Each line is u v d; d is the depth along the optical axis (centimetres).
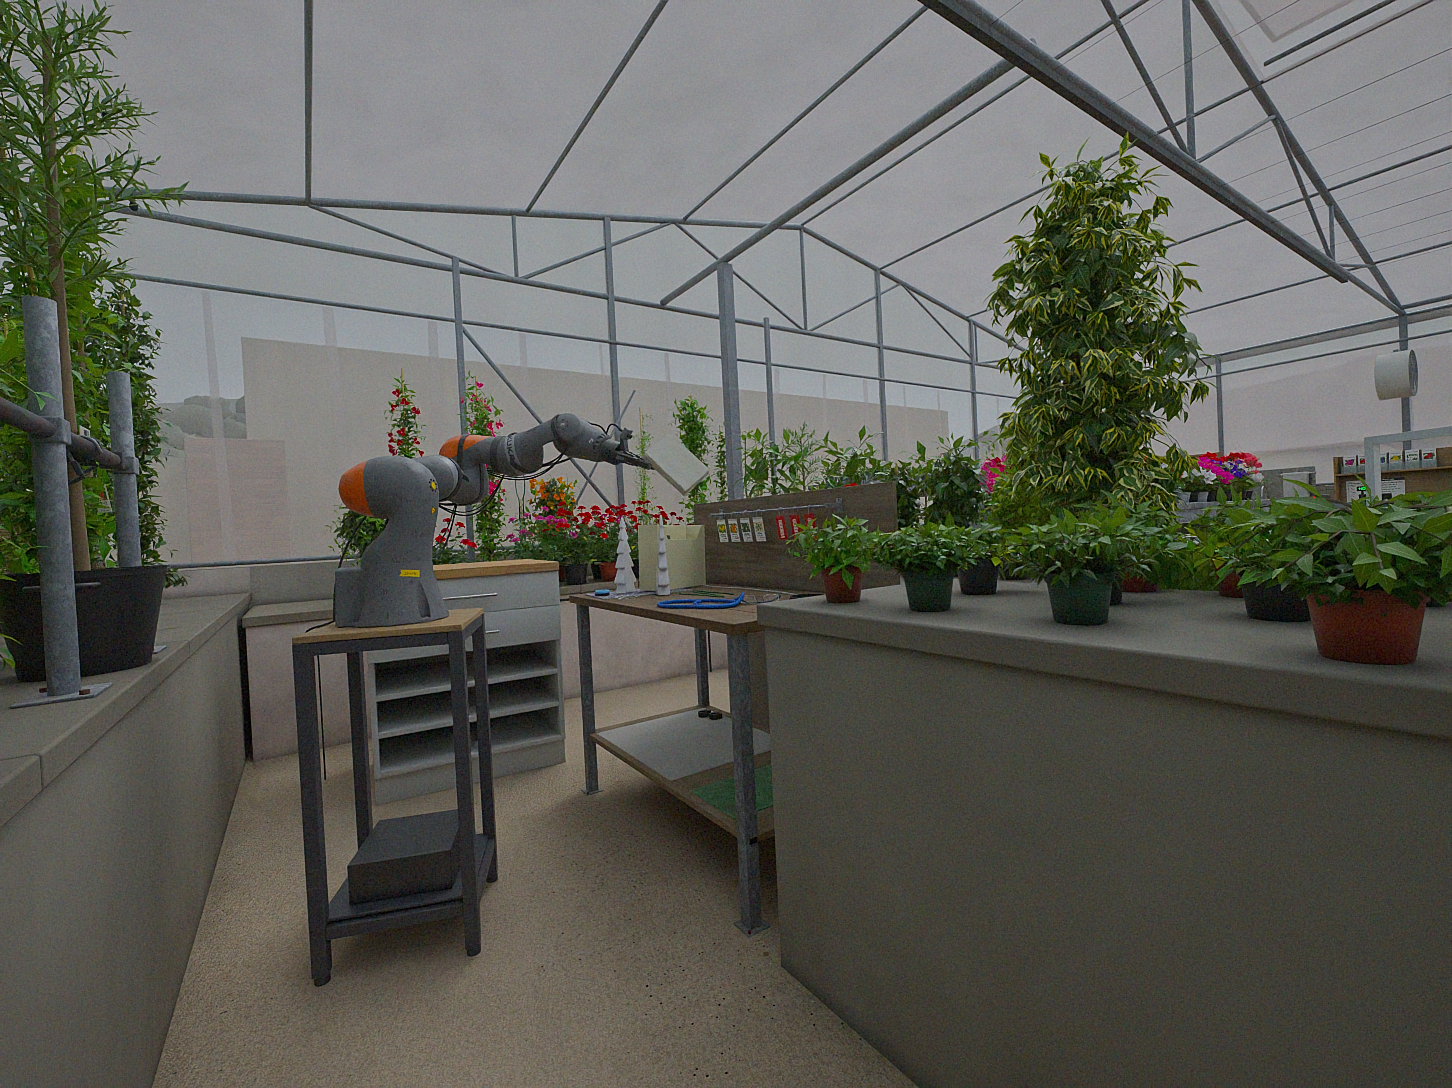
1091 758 85.5
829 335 650.2
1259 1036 71.5
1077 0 363.3
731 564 263.9
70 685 109.3
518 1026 132.6
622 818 227.2
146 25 249.9
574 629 401.4
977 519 245.0
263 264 384.8
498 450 200.7
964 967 104.4
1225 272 635.9
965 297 740.4
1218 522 120.1
